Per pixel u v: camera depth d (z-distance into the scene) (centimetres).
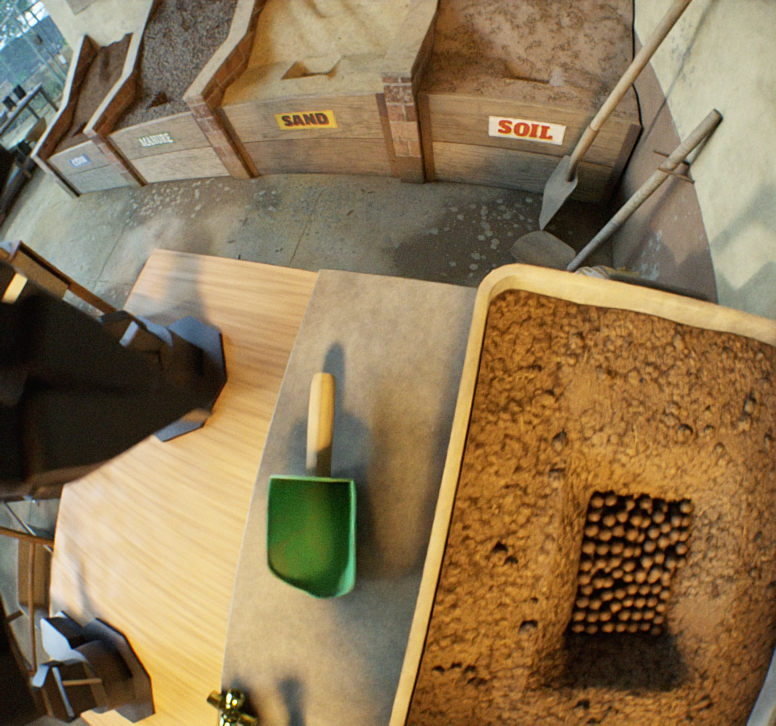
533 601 23.4
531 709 20.0
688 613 23.7
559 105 109.2
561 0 106.8
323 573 34.5
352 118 129.1
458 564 24.8
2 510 112.0
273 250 149.2
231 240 153.5
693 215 73.6
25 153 217.4
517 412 28.4
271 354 54.1
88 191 188.0
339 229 149.8
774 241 44.3
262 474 39.2
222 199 164.5
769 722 13.5
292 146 147.0
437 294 45.5
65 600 39.8
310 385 42.5
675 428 27.0
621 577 27.7
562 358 29.6
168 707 34.0
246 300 57.9
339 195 157.1
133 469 48.9
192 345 52.1
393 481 38.2
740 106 49.4
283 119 131.9
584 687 20.9
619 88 81.3
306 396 42.1
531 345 30.4
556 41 113.4
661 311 29.6
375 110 124.2
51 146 150.1
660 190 93.3
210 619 40.5
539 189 147.4
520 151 130.8
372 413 40.9
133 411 8.6
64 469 5.6
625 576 26.9
